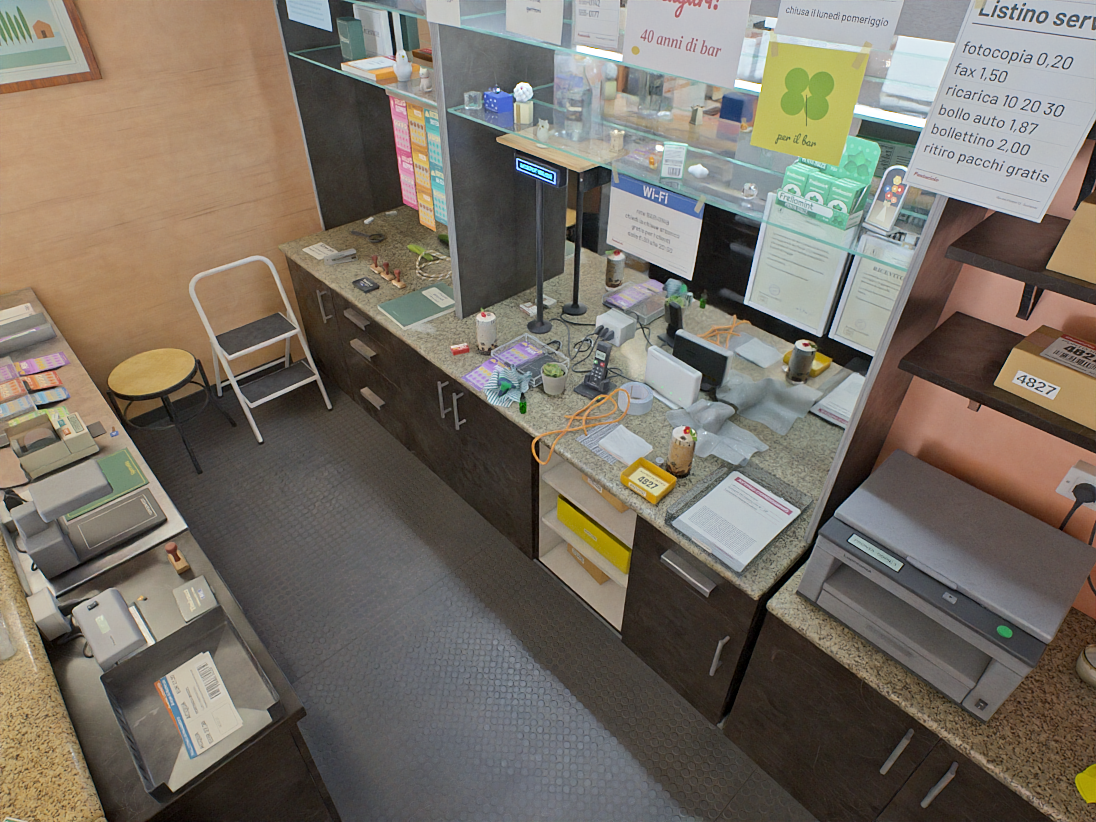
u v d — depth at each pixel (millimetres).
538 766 2113
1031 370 1251
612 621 2380
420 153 2432
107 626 1446
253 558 2751
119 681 1420
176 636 1469
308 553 2769
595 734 2189
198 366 3121
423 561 2733
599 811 2013
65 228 2784
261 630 2493
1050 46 992
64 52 2518
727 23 1335
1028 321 1437
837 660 1533
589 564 2504
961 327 1478
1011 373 1280
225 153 3067
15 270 2736
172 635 1461
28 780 1196
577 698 2282
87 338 3036
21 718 1282
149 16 2648
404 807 2025
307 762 1510
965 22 1054
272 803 1486
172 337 3294
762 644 1752
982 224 1296
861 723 1599
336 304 2999
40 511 1571
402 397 2884
